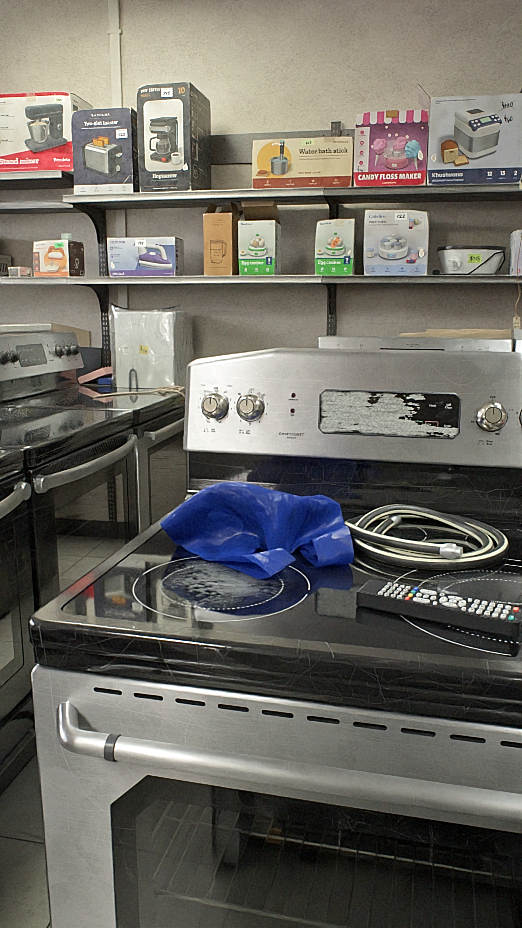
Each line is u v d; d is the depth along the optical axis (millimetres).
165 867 1149
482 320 3445
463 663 718
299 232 3528
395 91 3310
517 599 885
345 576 960
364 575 964
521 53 3175
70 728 777
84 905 888
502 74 3208
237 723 783
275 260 3197
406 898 1206
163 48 3473
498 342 2757
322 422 1263
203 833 1342
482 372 1203
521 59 3180
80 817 860
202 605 861
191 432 1318
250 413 1262
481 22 3181
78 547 2664
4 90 3670
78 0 3504
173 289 3713
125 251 3298
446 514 1203
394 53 3277
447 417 1215
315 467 1307
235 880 1243
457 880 1245
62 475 1972
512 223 3329
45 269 3392
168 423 2967
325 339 2894
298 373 1272
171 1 3420
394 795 687
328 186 3071
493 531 1115
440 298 3462
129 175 3219
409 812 758
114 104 3557
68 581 2623
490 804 668
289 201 3368
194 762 732
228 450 1303
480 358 1203
